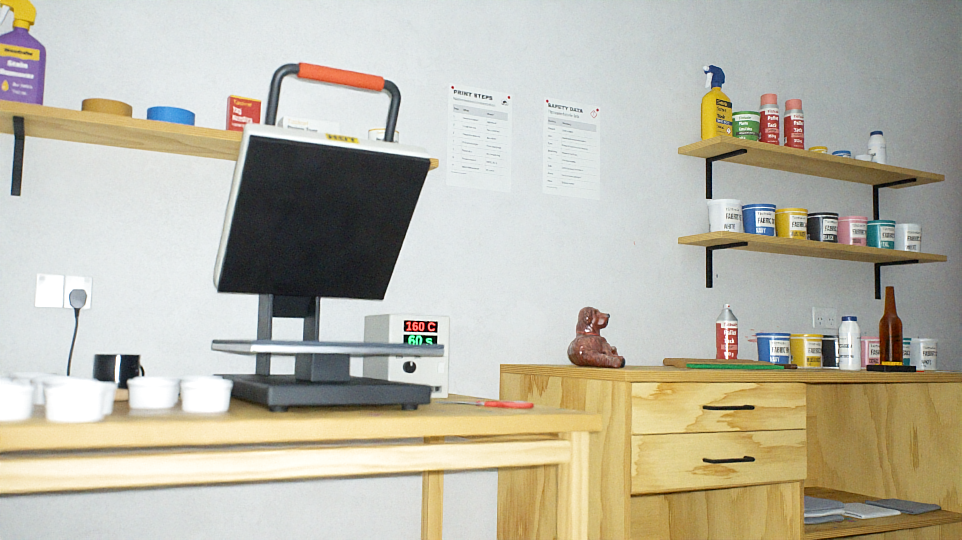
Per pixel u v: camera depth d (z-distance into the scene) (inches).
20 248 74.54
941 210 134.98
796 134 113.71
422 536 87.95
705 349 110.17
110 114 72.78
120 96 79.26
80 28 78.08
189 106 82.11
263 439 53.62
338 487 86.26
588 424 65.10
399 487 89.31
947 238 135.18
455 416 59.96
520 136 99.37
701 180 111.93
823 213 114.32
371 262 75.05
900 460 105.17
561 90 102.54
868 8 130.19
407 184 71.10
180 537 78.95
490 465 61.74
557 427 63.79
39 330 74.77
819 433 116.17
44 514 73.94
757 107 117.66
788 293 117.88
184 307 80.57
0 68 69.87
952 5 140.19
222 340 68.49
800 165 115.46
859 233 116.95
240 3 85.14
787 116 114.56
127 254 78.57
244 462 53.67
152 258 79.55
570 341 100.57
